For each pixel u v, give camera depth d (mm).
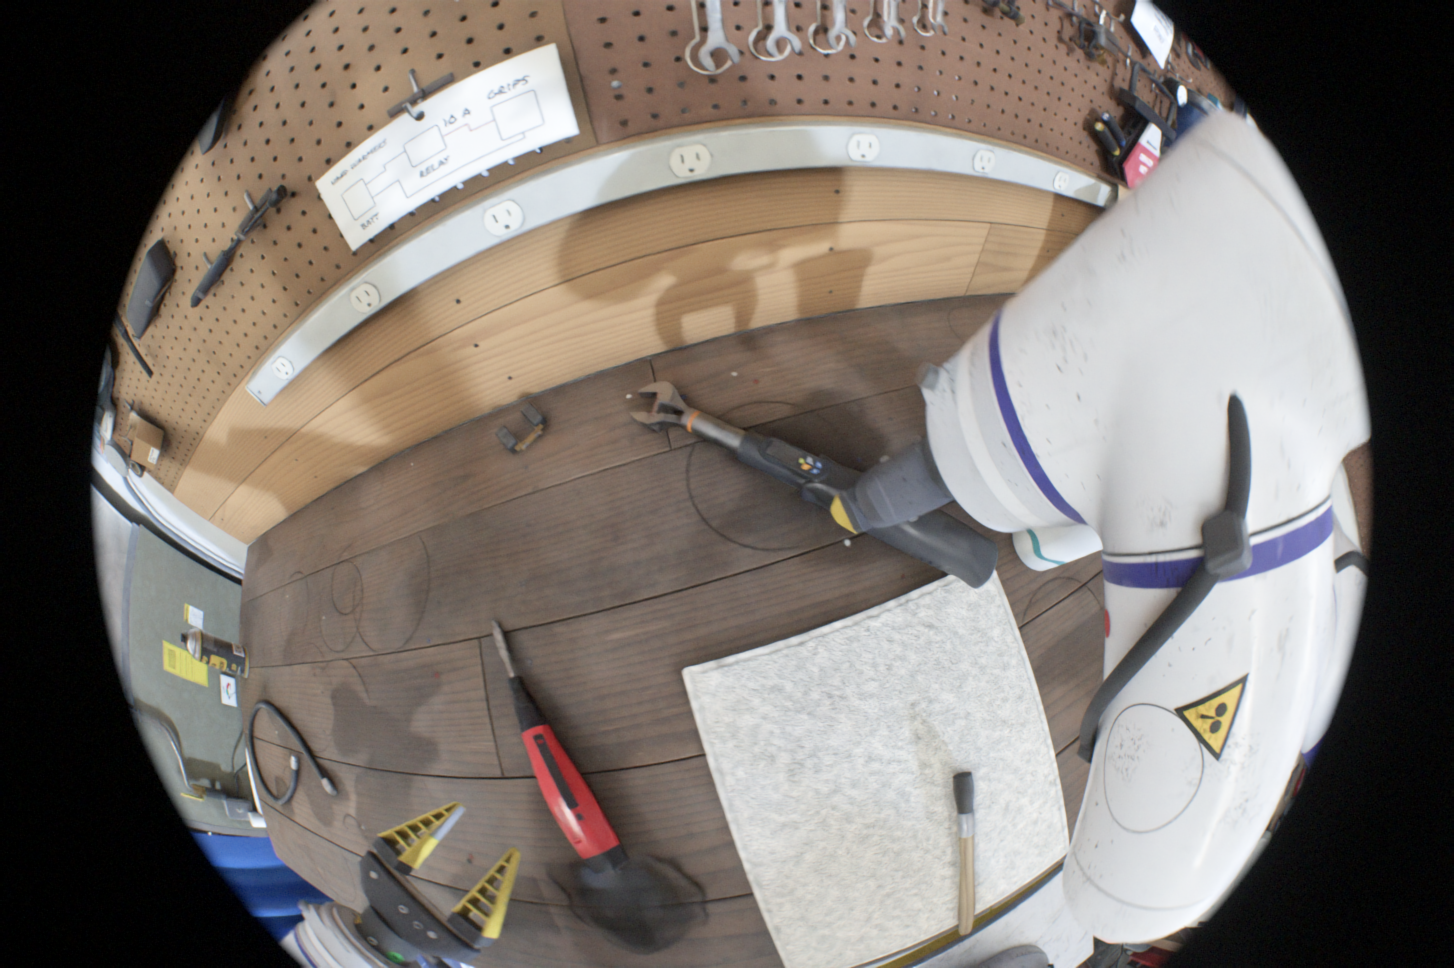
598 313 389
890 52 179
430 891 180
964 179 314
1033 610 298
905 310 482
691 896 211
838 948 169
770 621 321
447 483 410
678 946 182
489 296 319
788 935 182
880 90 219
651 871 224
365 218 174
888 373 431
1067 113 198
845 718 275
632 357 460
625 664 312
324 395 302
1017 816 207
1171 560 52
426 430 431
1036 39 116
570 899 204
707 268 379
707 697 292
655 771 269
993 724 254
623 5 121
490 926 107
